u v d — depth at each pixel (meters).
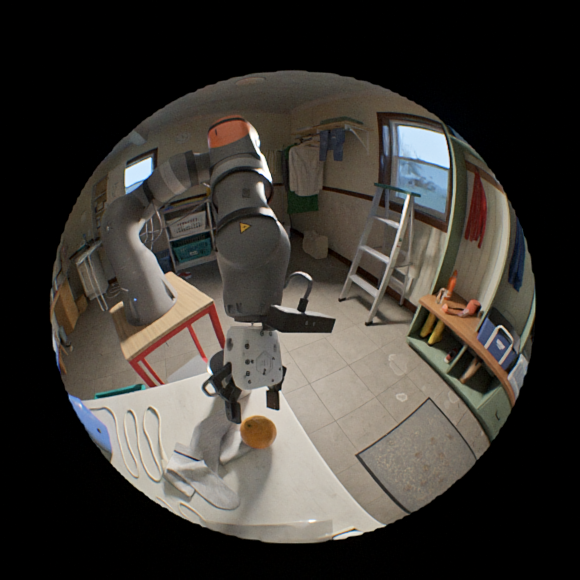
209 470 0.267
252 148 0.353
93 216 1.539
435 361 1.197
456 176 0.677
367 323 1.639
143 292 0.540
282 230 0.333
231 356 0.303
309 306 1.880
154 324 0.575
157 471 0.232
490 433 0.521
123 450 0.235
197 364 1.064
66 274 1.602
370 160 1.541
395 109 0.825
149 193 0.405
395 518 0.336
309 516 0.196
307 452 0.324
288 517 0.195
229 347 0.321
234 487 0.250
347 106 1.263
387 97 0.717
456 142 0.479
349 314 1.785
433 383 1.155
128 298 0.523
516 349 0.565
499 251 0.749
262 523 0.175
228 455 0.295
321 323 0.295
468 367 0.965
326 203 2.469
